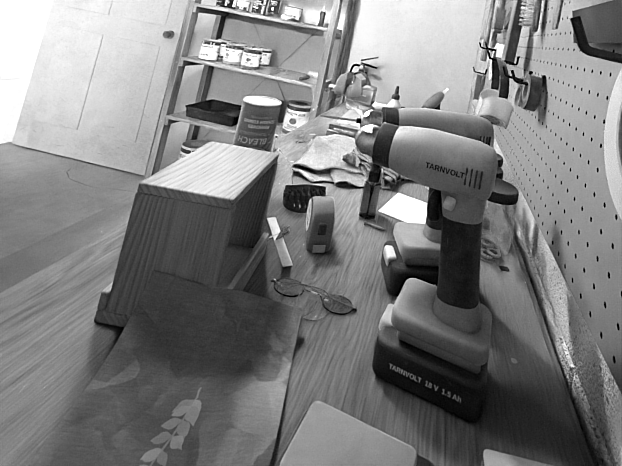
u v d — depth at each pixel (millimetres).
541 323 484
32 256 1587
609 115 253
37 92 2533
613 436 321
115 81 2496
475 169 375
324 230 544
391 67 2469
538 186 574
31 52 2620
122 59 2510
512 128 836
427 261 504
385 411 335
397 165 402
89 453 263
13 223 1765
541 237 590
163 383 320
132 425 285
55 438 268
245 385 328
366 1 2542
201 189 390
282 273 487
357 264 534
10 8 3830
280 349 370
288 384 342
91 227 1840
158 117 2449
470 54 2423
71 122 2486
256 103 633
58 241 1703
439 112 537
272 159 504
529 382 393
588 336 392
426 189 847
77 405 291
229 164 463
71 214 1911
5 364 314
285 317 396
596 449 341
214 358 348
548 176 536
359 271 519
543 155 577
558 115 540
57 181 2185
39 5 4093
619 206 215
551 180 520
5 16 3800
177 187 385
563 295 471
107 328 364
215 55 2308
